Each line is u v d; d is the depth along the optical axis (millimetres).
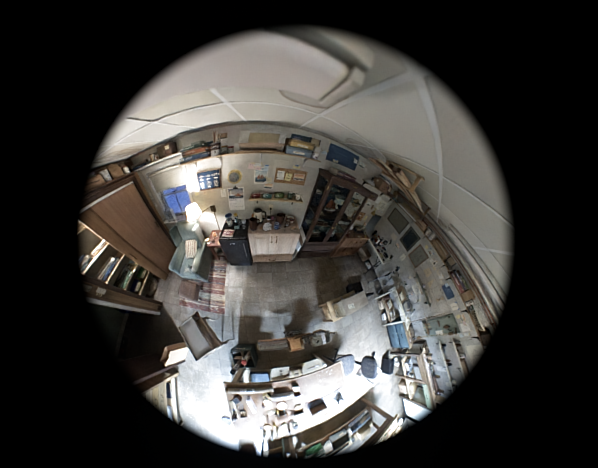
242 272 1918
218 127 487
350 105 143
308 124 559
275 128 737
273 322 1433
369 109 118
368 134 332
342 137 655
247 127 633
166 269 1073
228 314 1282
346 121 299
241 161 995
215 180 1049
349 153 1093
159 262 885
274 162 1140
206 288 1419
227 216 1385
